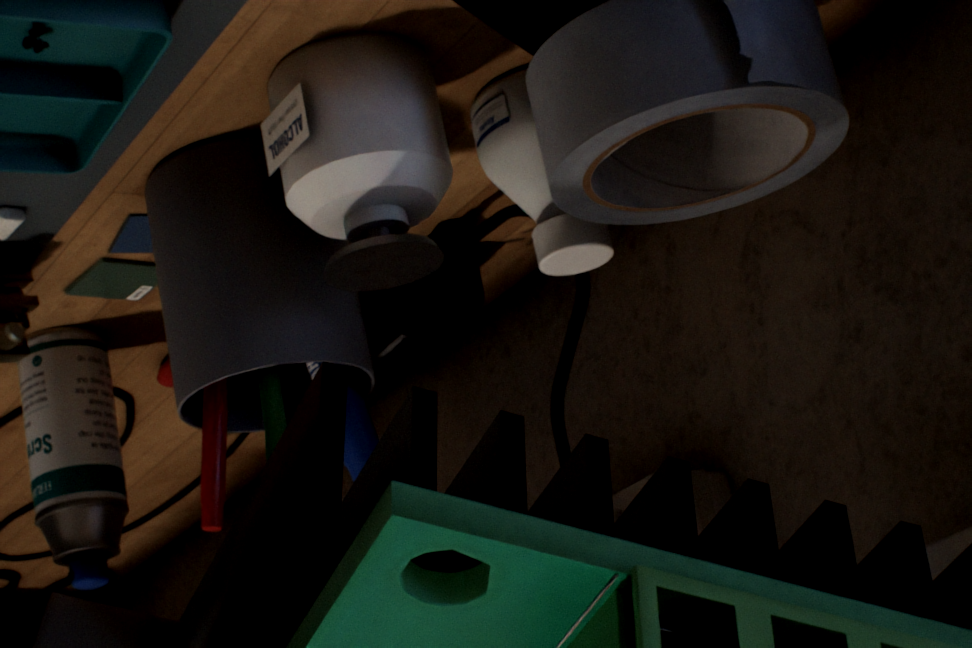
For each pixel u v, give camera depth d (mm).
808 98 649
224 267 736
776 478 819
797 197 812
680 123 729
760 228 832
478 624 75
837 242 791
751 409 834
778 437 819
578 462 95
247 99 731
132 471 1157
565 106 656
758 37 631
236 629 92
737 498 98
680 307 877
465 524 71
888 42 769
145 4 635
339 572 74
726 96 634
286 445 93
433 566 85
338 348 736
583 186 683
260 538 93
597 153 658
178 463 1159
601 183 702
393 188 687
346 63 691
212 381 726
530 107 741
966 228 732
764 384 827
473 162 826
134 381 1006
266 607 88
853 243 783
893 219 764
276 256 738
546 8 648
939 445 741
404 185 688
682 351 875
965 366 731
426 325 919
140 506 1232
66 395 901
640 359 901
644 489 98
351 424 764
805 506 803
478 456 95
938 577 104
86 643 87
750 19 632
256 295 731
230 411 790
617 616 72
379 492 92
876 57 775
